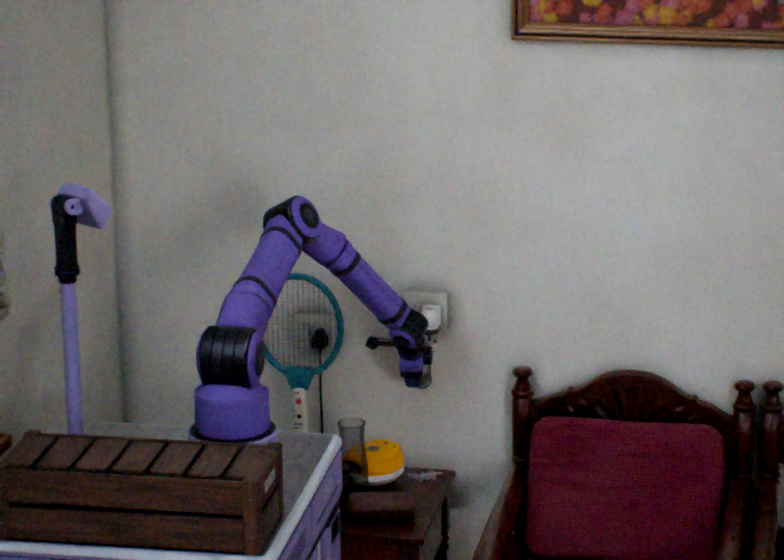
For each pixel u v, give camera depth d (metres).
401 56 5.421
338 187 5.544
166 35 5.520
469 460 5.677
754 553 5.085
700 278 5.431
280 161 5.554
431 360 5.419
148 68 5.553
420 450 5.696
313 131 5.516
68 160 5.309
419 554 5.274
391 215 5.537
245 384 4.731
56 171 5.231
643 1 5.256
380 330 5.626
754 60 5.261
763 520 5.238
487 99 5.410
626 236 5.437
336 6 5.418
